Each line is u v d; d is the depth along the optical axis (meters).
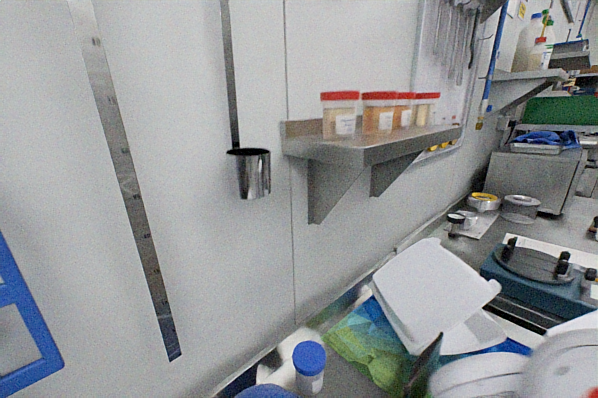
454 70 0.798
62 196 0.270
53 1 0.233
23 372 0.253
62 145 0.261
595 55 4.149
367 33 0.537
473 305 0.465
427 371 0.416
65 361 0.309
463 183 1.331
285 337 0.509
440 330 0.472
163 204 0.342
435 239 0.633
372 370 0.501
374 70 0.584
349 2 0.481
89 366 0.328
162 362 0.397
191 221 0.374
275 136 0.440
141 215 0.293
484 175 1.623
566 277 0.656
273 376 0.496
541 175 1.160
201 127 0.351
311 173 0.518
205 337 0.442
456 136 0.565
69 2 0.216
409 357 0.524
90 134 0.273
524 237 1.002
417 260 0.578
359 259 0.756
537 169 1.165
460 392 0.179
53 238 0.273
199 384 0.458
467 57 0.915
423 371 0.405
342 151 0.356
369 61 0.564
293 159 0.481
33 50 0.232
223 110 0.366
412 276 0.556
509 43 1.282
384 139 0.397
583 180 1.602
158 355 0.390
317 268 0.620
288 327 0.598
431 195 1.045
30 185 0.252
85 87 0.262
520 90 1.141
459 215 1.014
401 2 0.591
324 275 0.649
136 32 0.279
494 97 1.214
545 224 1.103
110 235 0.309
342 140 0.400
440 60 0.774
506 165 1.243
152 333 0.375
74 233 0.285
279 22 0.392
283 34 0.402
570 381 0.134
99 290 0.315
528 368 0.150
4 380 0.245
